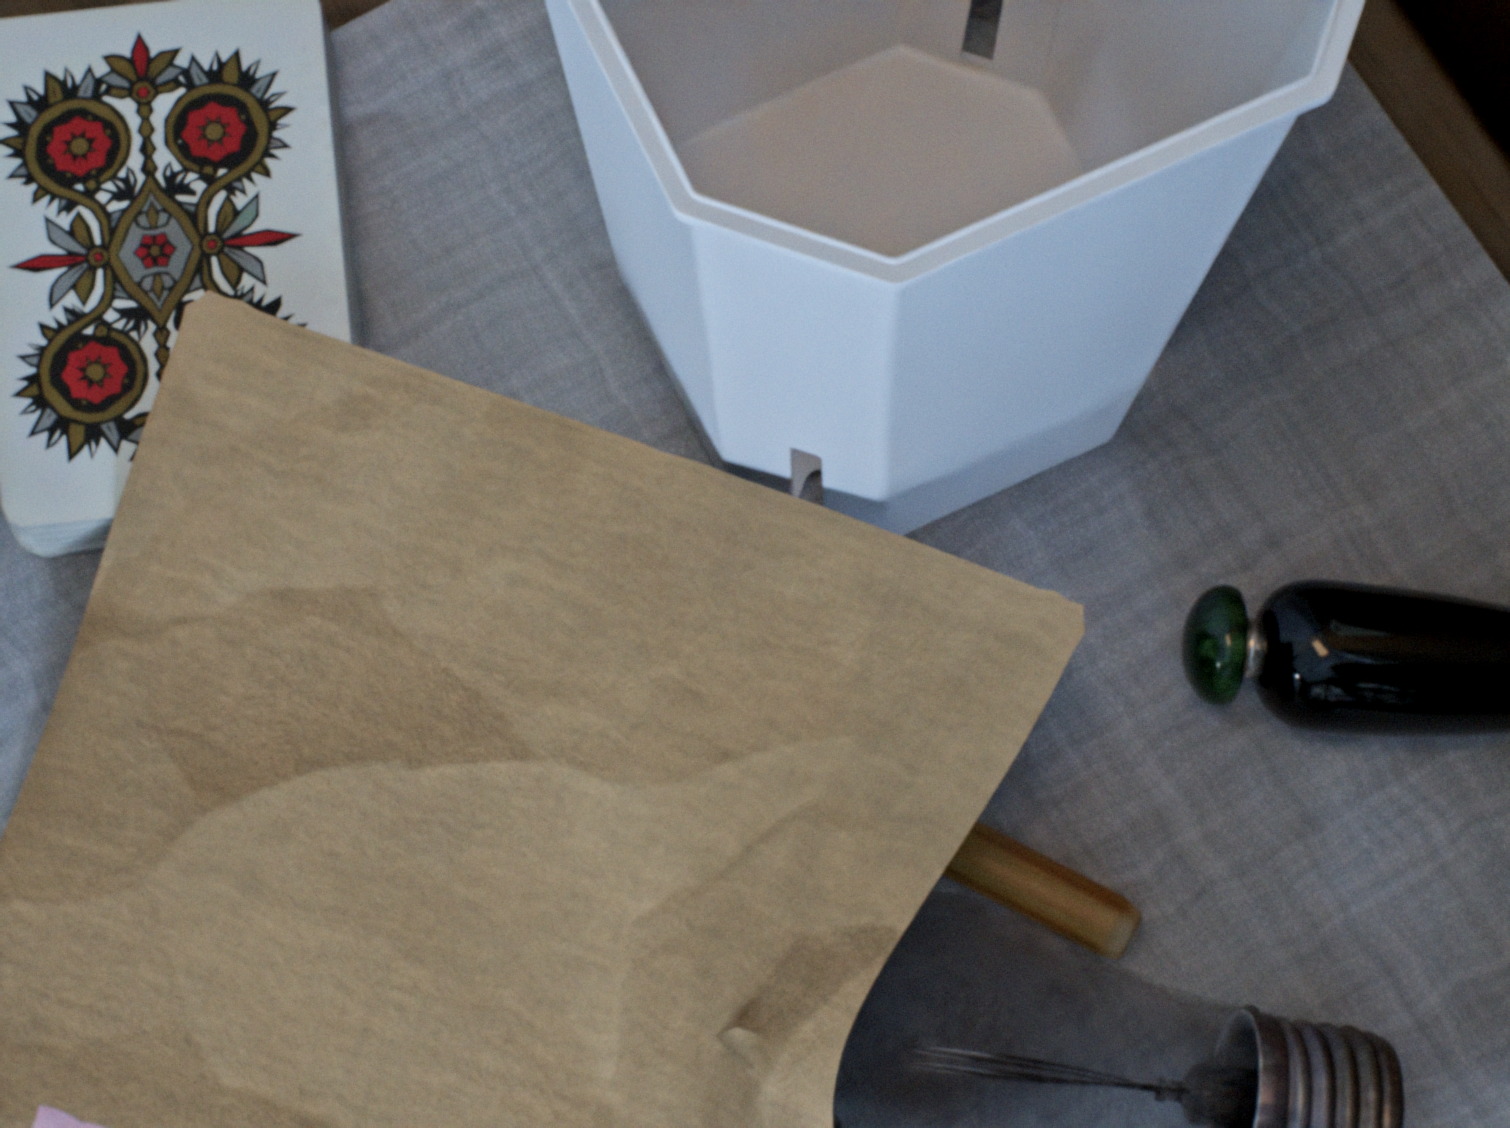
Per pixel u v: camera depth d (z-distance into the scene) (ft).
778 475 1.790
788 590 1.769
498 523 1.816
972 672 1.699
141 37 1.894
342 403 1.809
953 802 1.666
